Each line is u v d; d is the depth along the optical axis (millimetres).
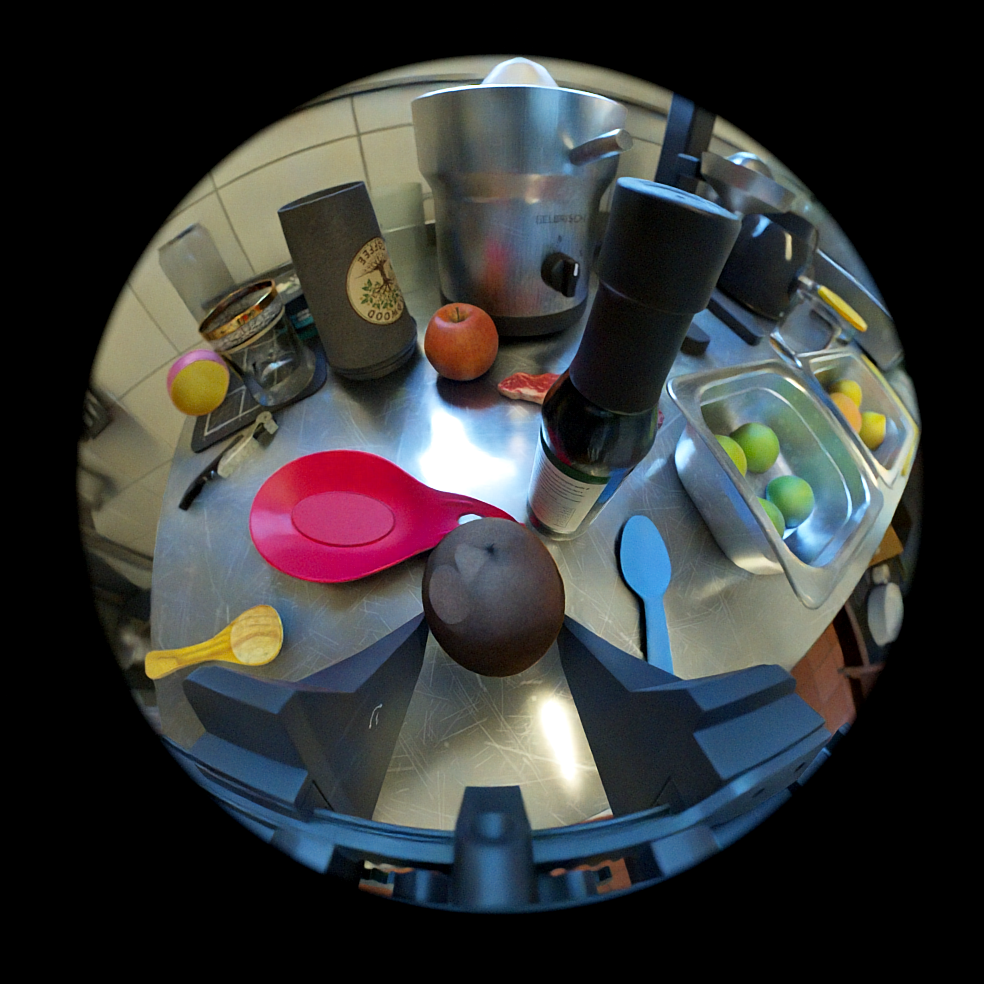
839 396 222
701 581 169
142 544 584
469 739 129
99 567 521
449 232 200
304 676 140
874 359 347
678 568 173
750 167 136
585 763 122
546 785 116
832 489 167
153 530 574
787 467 206
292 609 159
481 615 79
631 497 198
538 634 82
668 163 214
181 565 165
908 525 637
